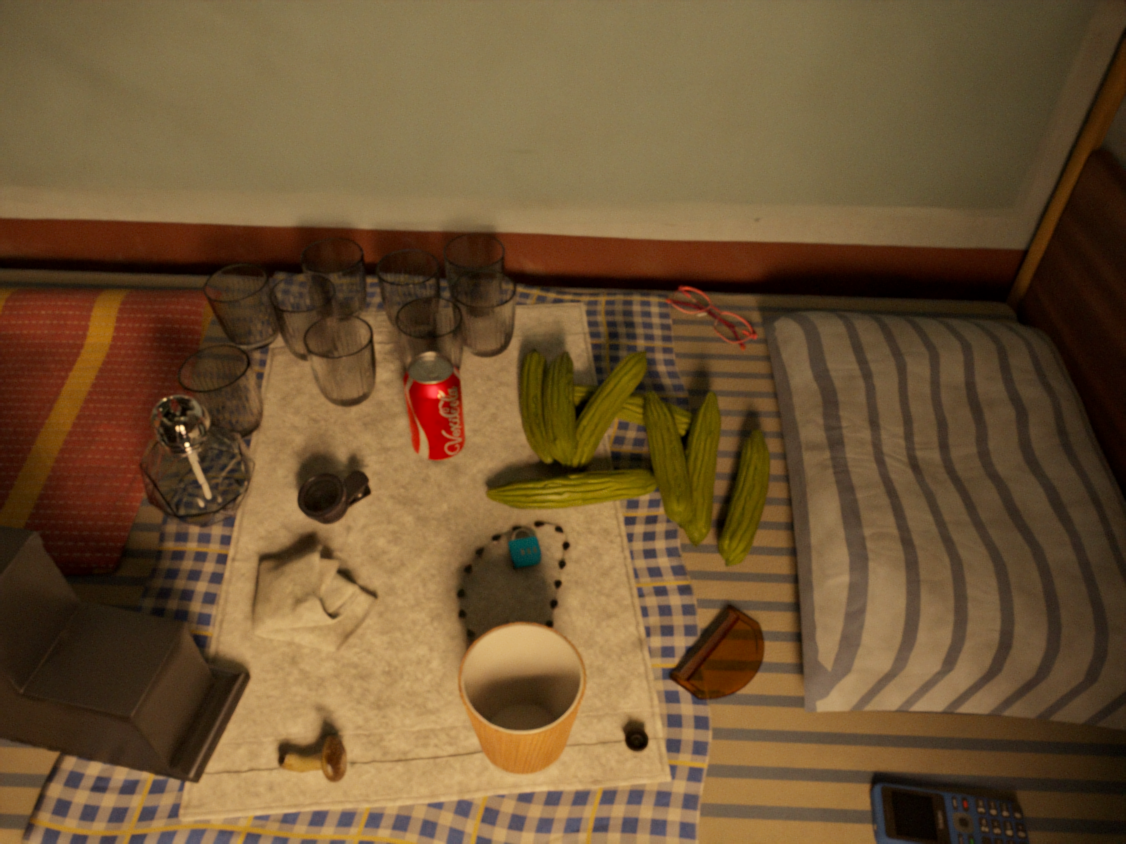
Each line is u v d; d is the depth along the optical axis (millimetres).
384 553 967
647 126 1209
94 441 1070
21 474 1034
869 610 821
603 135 1221
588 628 906
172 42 1154
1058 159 1220
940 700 806
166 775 790
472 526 994
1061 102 1165
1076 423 989
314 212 1322
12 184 1308
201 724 809
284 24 1133
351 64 1165
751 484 1000
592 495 993
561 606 923
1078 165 1169
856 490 910
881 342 1072
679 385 1159
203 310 1214
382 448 1073
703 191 1274
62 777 797
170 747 776
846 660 806
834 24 1108
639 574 955
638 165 1250
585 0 1099
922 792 784
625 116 1201
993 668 794
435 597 929
